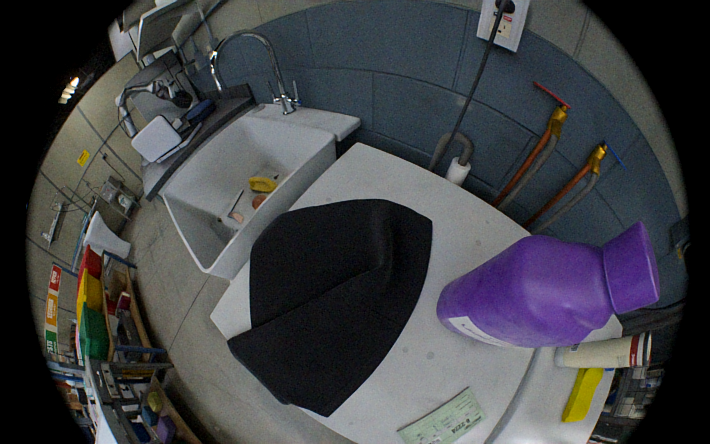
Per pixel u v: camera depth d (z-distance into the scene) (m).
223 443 0.651
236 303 0.300
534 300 0.091
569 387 0.160
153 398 0.517
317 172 0.483
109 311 0.812
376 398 0.231
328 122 0.487
